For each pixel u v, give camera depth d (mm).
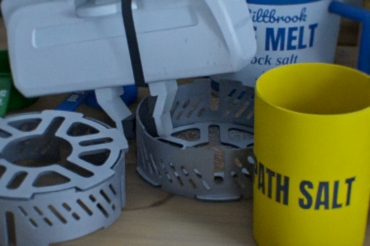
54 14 800
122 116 817
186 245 707
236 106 857
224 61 754
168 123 813
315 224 667
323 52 888
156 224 731
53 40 810
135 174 793
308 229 669
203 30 755
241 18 760
